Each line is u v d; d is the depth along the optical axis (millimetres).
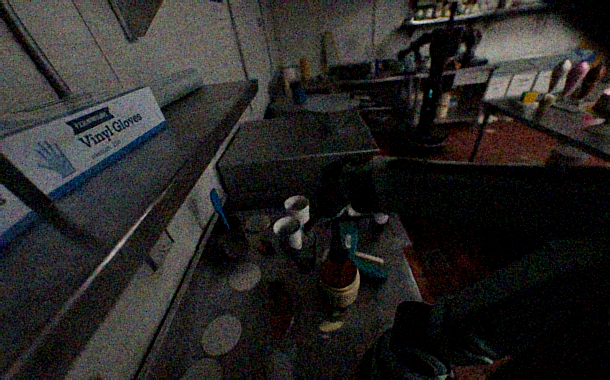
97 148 304
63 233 210
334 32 3218
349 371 545
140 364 521
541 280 182
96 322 169
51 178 254
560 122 1462
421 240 1945
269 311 680
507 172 165
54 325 145
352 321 634
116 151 330
